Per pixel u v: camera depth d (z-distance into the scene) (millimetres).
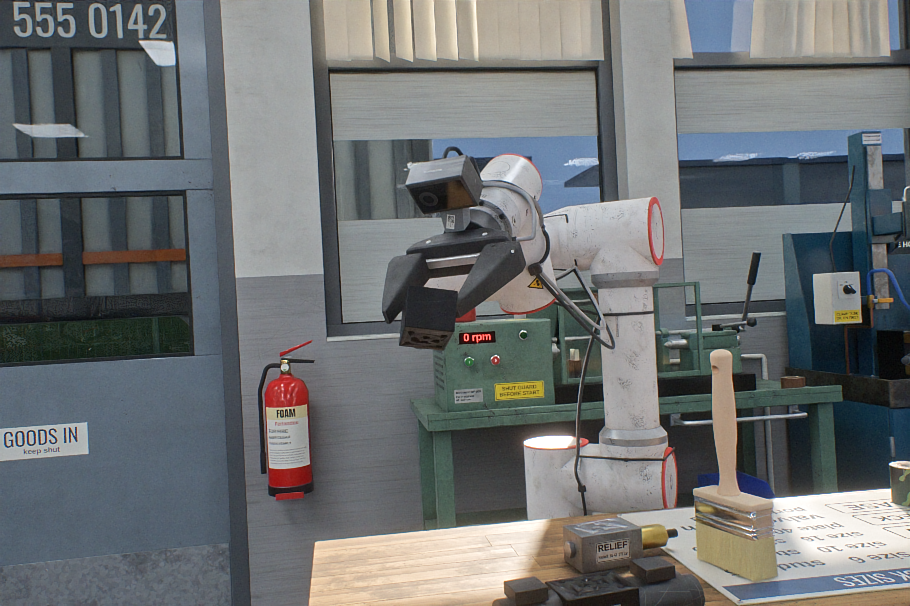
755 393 2273
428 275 813
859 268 2841
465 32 2789
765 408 2881
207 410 2721
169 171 2711
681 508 1042
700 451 2861
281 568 2627
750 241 3036
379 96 2822
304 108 2656
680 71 3000
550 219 1313
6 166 2632
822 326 2877
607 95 2927
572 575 811
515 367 2246
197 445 2714
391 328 2792
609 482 1262
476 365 2229
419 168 783
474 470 2731
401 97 2834
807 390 2298
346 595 788
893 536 884
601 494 1270
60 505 2645
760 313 2911
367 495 2673
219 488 2724
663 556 856
